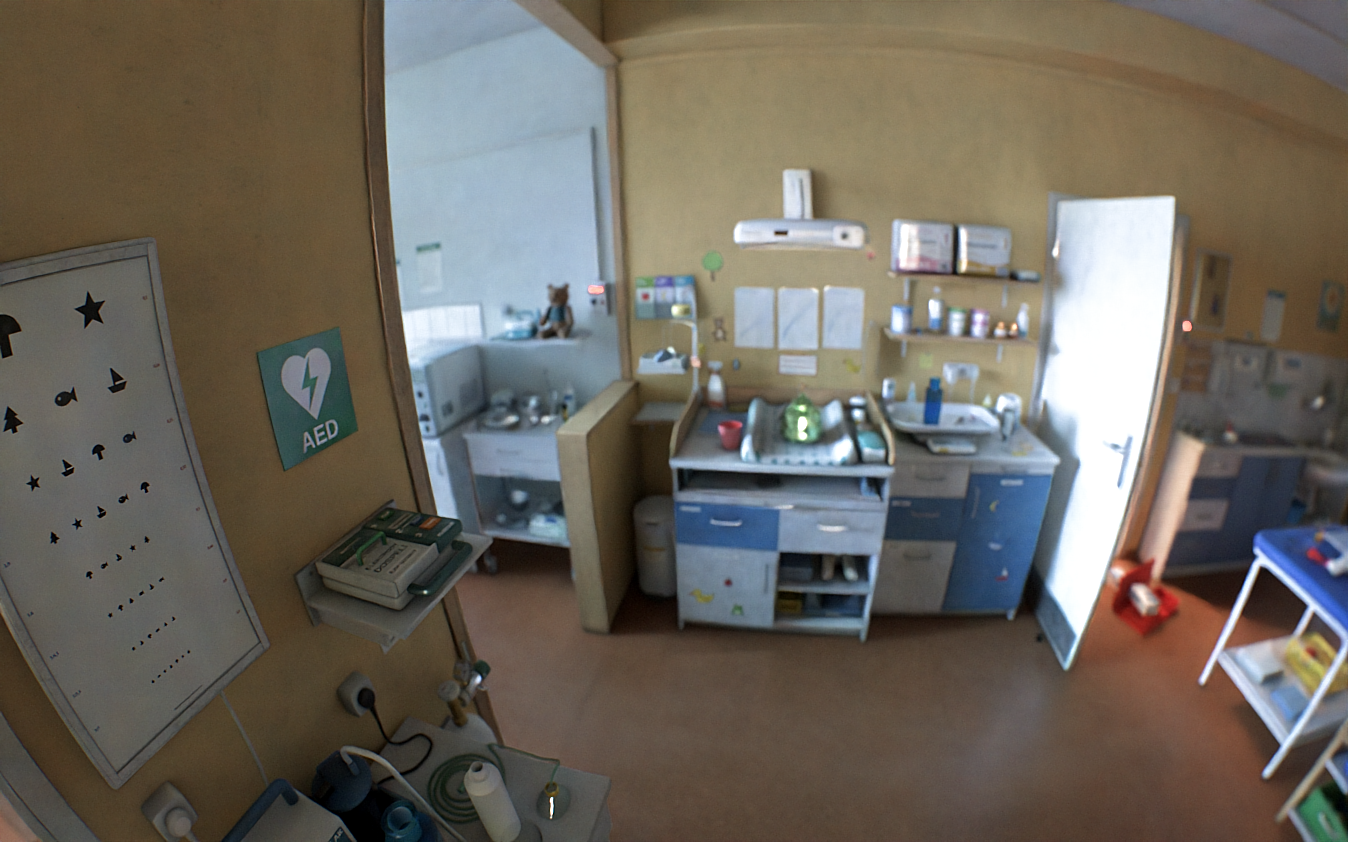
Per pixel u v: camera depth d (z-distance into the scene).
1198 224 1.829
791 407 2.232
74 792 0.288
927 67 2.033
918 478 2.094
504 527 2.846
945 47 1.921
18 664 0.261
